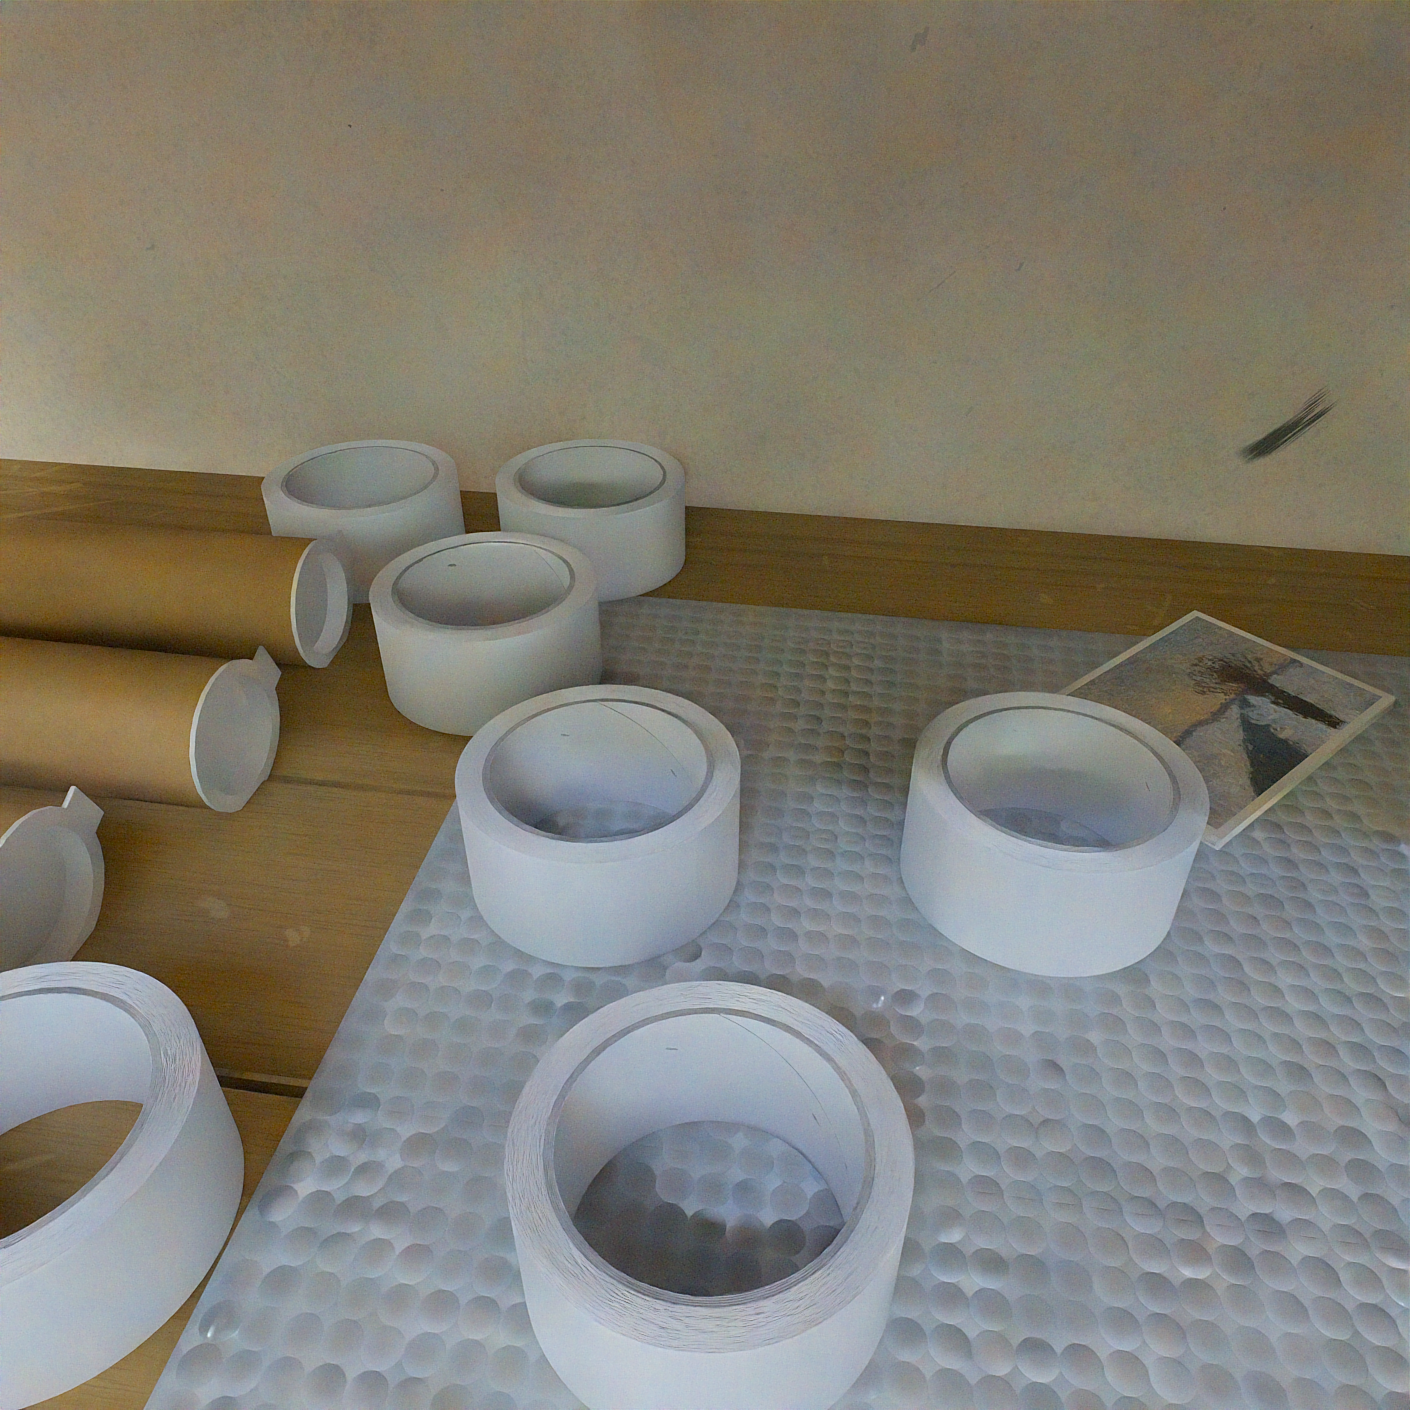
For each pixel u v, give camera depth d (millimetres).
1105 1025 364
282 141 641
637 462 623
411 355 704
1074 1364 280
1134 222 600
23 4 619
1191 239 601
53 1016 317
